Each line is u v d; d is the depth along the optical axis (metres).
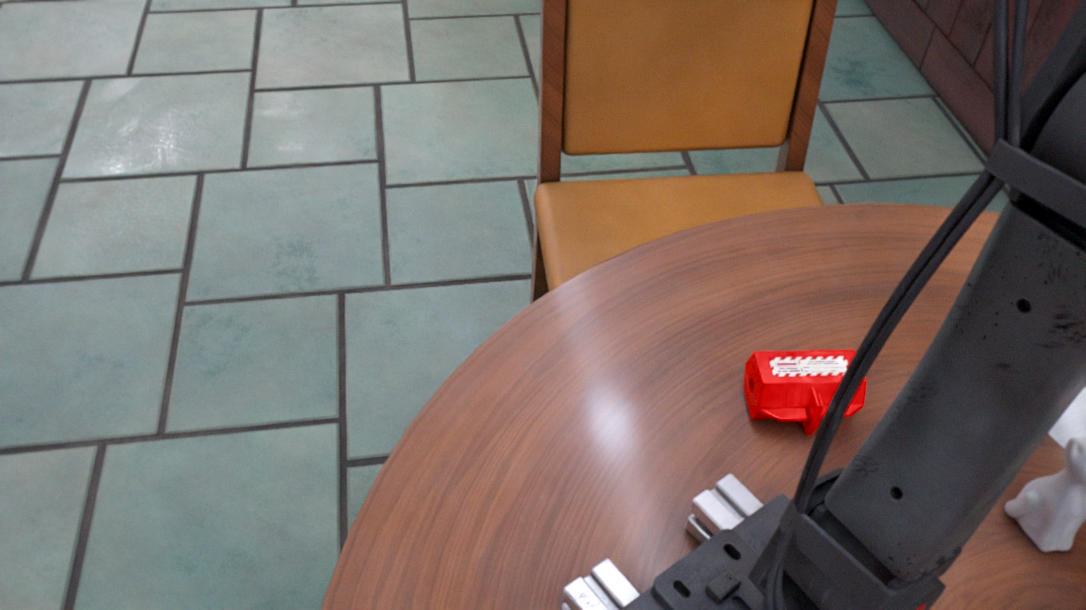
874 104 2.507
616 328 0.869
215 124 2.344
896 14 2.715
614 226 1.392
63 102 2.387
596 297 0.896
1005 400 0.421
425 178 2.222
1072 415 0.815
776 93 1.429
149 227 2.069
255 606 1.465
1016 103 0.367
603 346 0.853
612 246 1.361
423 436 0.776
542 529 0.719
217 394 1.753
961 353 0.433
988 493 0.446
